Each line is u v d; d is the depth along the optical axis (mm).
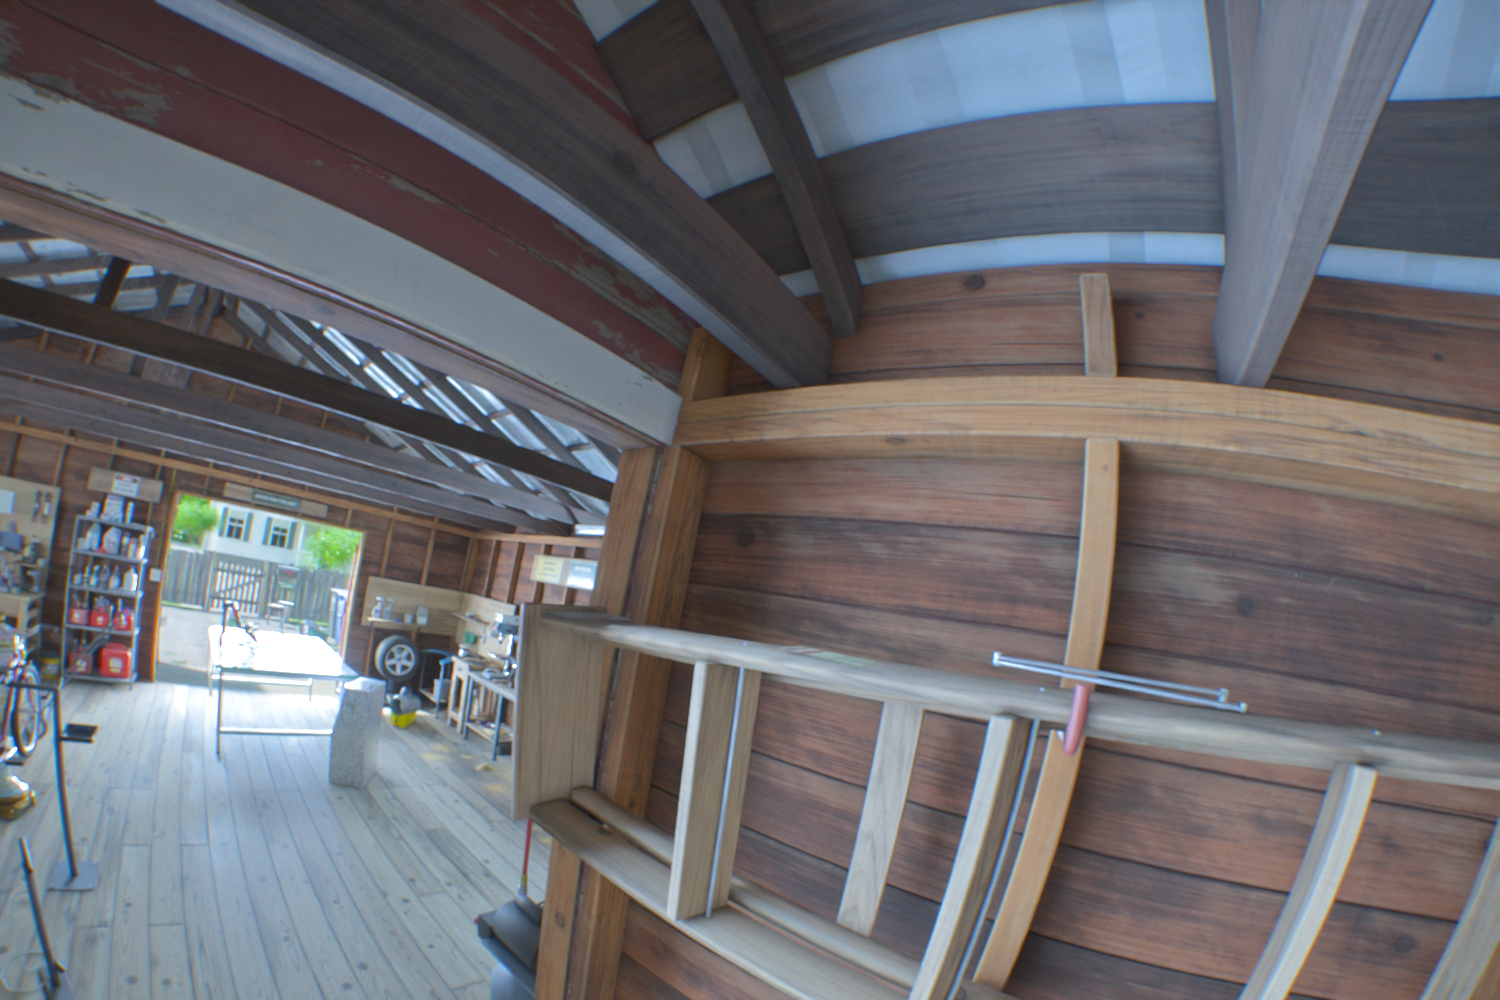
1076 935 481
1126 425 453
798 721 758
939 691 407
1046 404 513
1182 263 464
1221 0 165
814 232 659
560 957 883
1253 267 265
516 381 666
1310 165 130
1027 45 360
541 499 4150
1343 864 183
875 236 692
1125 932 445
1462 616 229
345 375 4532
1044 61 367
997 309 634
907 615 683
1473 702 211
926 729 644
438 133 297
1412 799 249
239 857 2152
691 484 889
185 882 1721
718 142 680
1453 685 232
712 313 569
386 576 6218
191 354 1318
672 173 473
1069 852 509
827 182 652
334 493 5493
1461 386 217
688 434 841
